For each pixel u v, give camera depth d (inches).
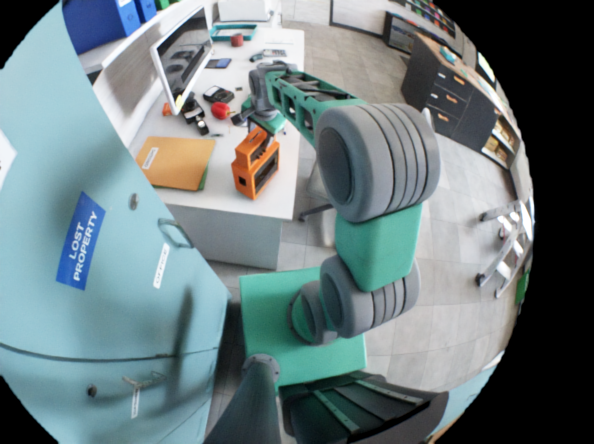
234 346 54.27
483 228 58.59
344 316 9.85
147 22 20.39
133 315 15.96
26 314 6.41
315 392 16.16
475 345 42.40
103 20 15.71
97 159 10.88
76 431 6.75
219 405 48.04
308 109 10.18
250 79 18.58
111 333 13.15
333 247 62.18
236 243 48.65
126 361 14.76
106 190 12.09
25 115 5.45
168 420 21.97
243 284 24.72
